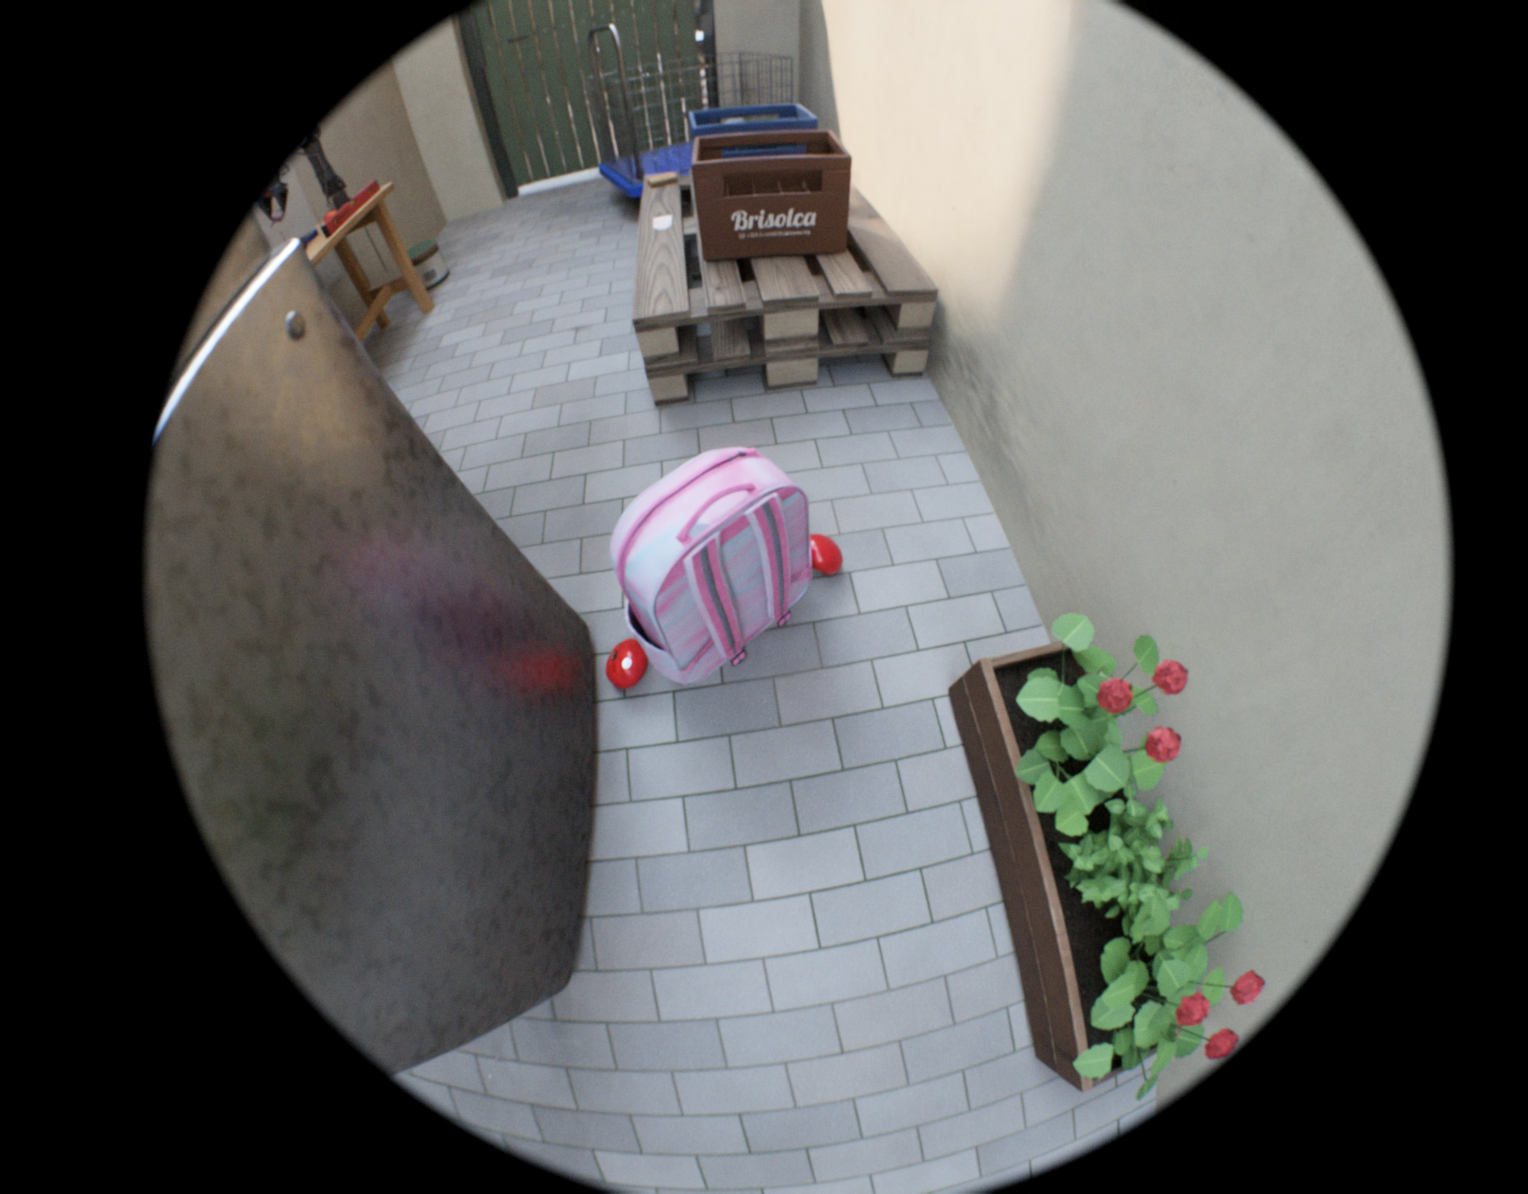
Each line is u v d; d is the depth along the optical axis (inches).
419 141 69.46
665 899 30.06
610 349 58.58
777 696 37.48
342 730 11.93
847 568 43.02
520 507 46.25
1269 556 17.96
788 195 42.59
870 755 35.29
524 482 47.84
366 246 61.73
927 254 48.57
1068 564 35.53
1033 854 24.91
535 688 26.53
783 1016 26.16
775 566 30.72
